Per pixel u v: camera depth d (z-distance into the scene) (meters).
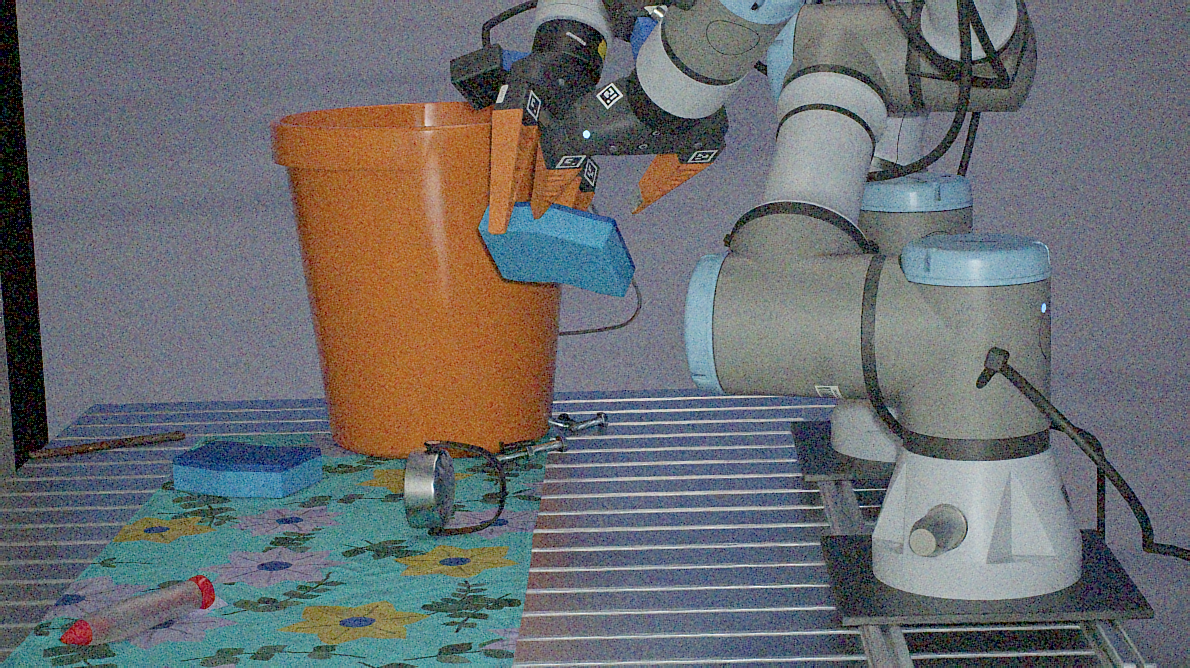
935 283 1.365
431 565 1.578
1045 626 1.405
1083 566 1.432
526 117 1.656
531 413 1.916
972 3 1.436
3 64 2.131
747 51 1.366
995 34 1.498
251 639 1.425
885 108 1.544
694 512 1.699
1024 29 1.525
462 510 1.724
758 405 2.064
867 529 1.635
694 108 1.424
